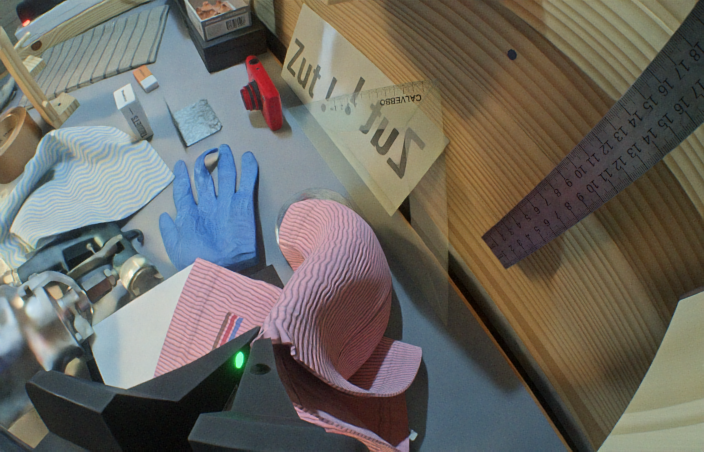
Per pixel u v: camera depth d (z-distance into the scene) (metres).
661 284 0.135
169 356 0.199
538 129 0.176
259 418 0.052
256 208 0.319
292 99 0.391
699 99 0.066
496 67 0.179
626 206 0.143
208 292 0.225
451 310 0.298
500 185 0.229
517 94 0.176
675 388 0.069
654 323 0.146
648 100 0.085
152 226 0.294
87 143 0.292
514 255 0.199
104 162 0.310
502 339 0.396
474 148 0.234
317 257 0.178
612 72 0.105
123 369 0.189
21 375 0.123
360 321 0.205
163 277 0.274
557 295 0.222
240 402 0.066
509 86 0.178
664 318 0.138
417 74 0.245
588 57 0.111
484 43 0.176
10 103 0.341
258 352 0.094
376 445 0.184
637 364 0.166
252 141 0.355
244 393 0.070
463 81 0.208
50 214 0.254
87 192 0.294
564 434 0.346
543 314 0.246
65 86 0.357
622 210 0.146
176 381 0.070
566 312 0.219
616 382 0.190
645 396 0.080
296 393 0.130
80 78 0.367
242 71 0.407
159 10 0.457
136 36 0.424
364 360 0.227
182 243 0.265
